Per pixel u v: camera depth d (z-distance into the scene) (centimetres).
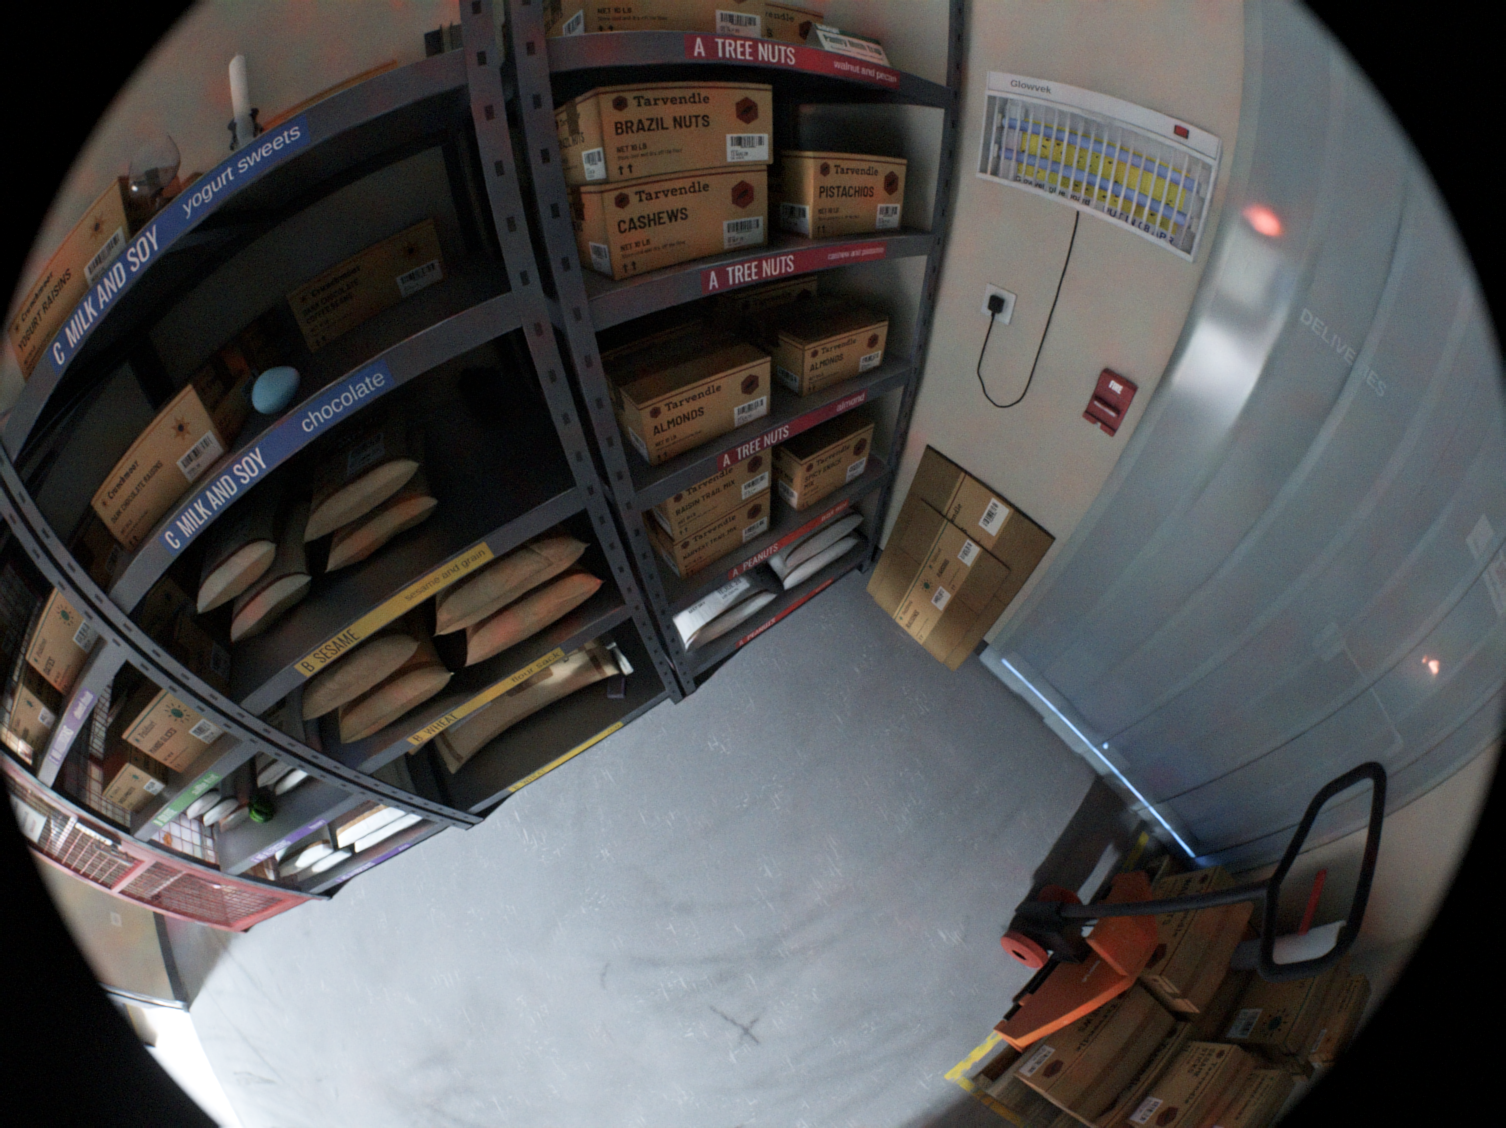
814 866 116.4
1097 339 73.0
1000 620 142.0
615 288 56.2
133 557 20.5
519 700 123.8
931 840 118.4
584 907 106.6
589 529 117.4
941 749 138.0
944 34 49.3
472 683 88.5
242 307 44.7
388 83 18.2
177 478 25.7
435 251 55.3
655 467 88.0
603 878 113.4
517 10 19.5
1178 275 49.1
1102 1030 44.4
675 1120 57.1
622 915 105.9
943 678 155.1
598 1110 56.8
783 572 160.0
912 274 104.7
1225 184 28.8
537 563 82.7
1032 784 125.5
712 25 34.6
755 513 119.8
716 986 91.6
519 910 103.2
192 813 41.8
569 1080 63.8
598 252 57.8
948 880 109.0
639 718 149.6
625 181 48.2
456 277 60.3
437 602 75.9
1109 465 85.2
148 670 24.5
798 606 177.9
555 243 45.3
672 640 124.3
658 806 129.8
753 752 141.5
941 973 88.7
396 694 75.3
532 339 52.2
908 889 108.8
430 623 98.5
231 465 30.4
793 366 98.6
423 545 66.2
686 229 59.0
